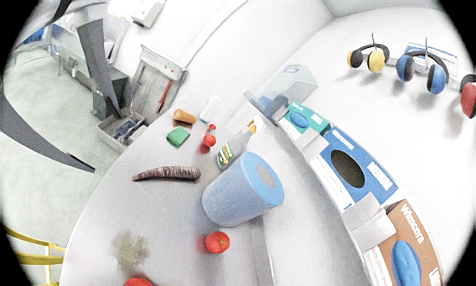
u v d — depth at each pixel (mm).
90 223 70
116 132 773
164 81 909
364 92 226
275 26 704
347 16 334
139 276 76
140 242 130
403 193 67
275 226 309
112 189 150
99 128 576
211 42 789
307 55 648
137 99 945
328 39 492
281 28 715
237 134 888
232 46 838
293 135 353
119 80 649
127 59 663
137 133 910
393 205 72
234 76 1035
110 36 358
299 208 285
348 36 320
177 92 1053
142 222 163
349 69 298
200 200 322
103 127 673
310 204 265
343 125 277
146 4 286
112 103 62
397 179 93
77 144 397
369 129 194
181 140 410
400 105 105
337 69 361
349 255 107
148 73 811
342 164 229
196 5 501
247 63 959
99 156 579
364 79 228
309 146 275
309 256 176
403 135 97
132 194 185
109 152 690
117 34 388
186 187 319
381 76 161
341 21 400
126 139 851
